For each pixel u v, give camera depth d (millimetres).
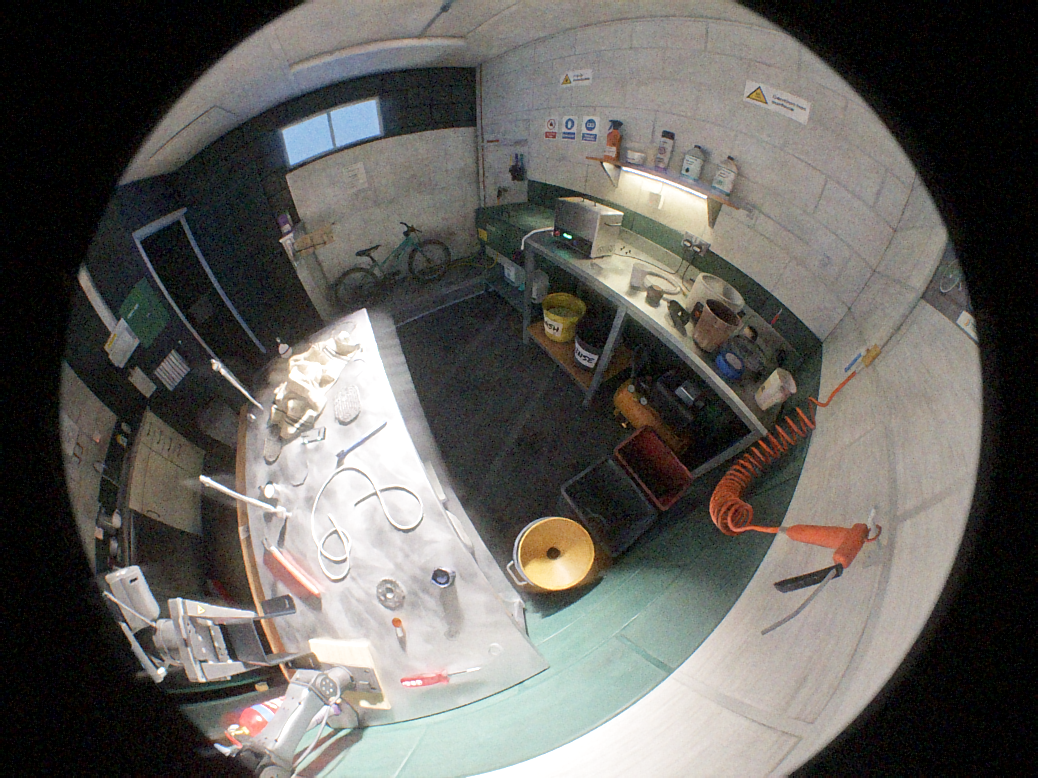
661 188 915
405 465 589
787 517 252
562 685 257
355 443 607
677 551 533
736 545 331
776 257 636
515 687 307
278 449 573
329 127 917
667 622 282
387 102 982
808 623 73
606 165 969
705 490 795
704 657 152
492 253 2862
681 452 1253
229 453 1345
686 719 76
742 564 266
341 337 792
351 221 1812
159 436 671
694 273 1064
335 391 709
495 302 2360
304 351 819
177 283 739
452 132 1568
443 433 1585
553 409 1701
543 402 1730
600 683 219
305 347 833
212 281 1077
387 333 2118
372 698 238
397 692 271
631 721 113
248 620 87
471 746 135
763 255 689
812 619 72
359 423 648
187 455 1003
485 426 1621
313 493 523
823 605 72
